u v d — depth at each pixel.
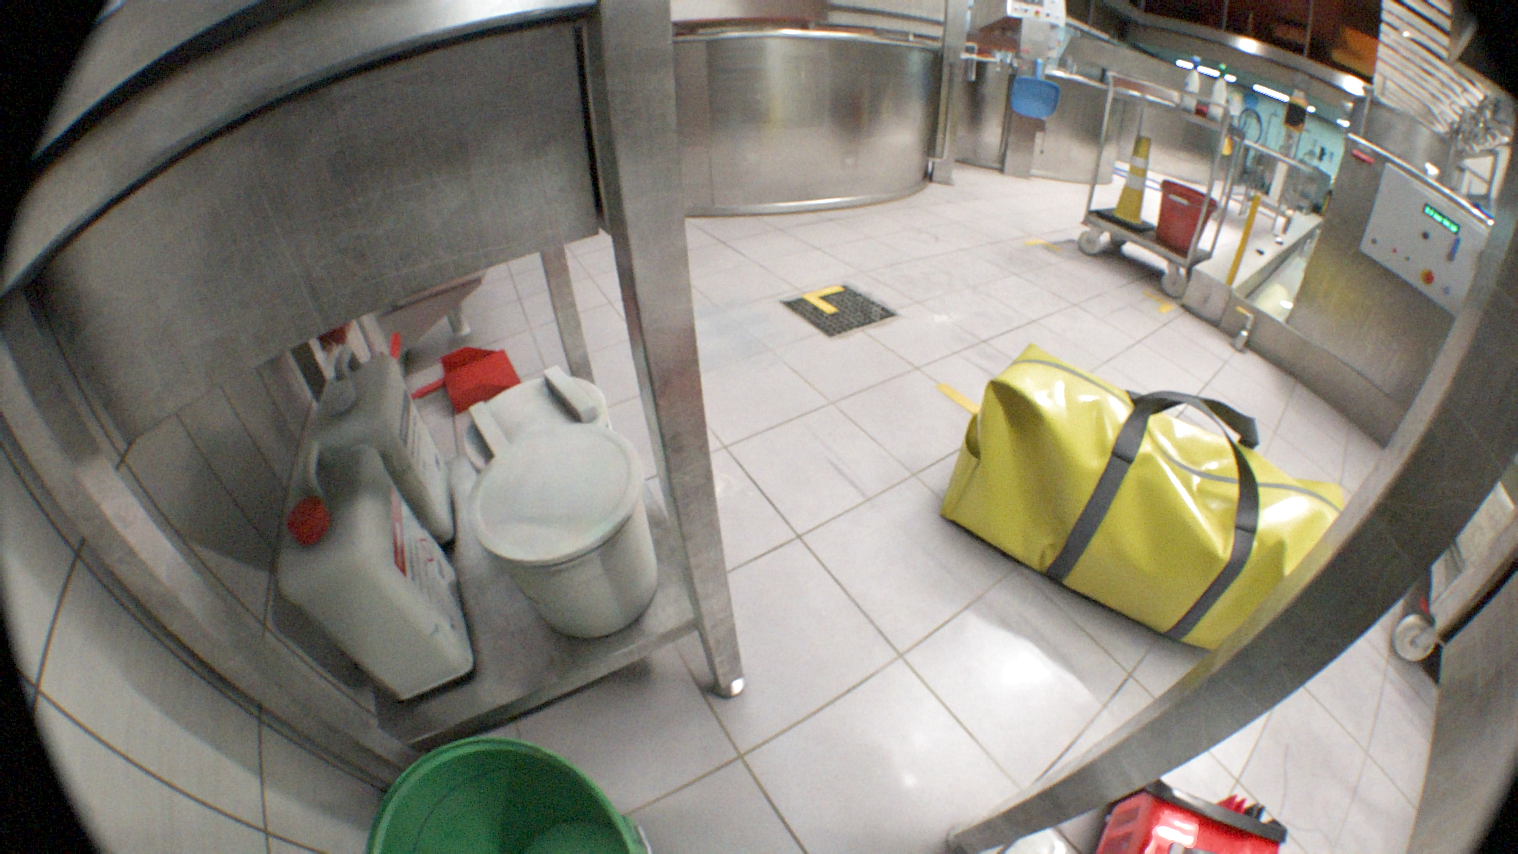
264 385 0.508
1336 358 1.277
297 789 0.280
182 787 0.140
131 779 0.093
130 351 0.147
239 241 0.181
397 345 1.185
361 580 0.386
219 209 0.162
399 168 0.228
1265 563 0.576
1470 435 0.066
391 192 0.232
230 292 0.190
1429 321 0.859
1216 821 0.387
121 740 0.101
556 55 0.243
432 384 1.290
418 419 0.702
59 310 0.089
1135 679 0.708
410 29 0.155
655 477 1.095
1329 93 4.504
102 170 0.072
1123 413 0.732
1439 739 0.051
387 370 0.607
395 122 0.211
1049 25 2.751
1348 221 1.061
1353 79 3.912
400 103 0.206
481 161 0.257
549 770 0.439
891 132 2.457
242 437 0.422
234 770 0.209
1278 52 4.984
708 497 0.454
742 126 2.178
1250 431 0.649
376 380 0.579
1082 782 0.294
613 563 0.532
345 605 0.385
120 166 0.080
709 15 2.597
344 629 0.395
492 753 0.420
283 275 0.211
